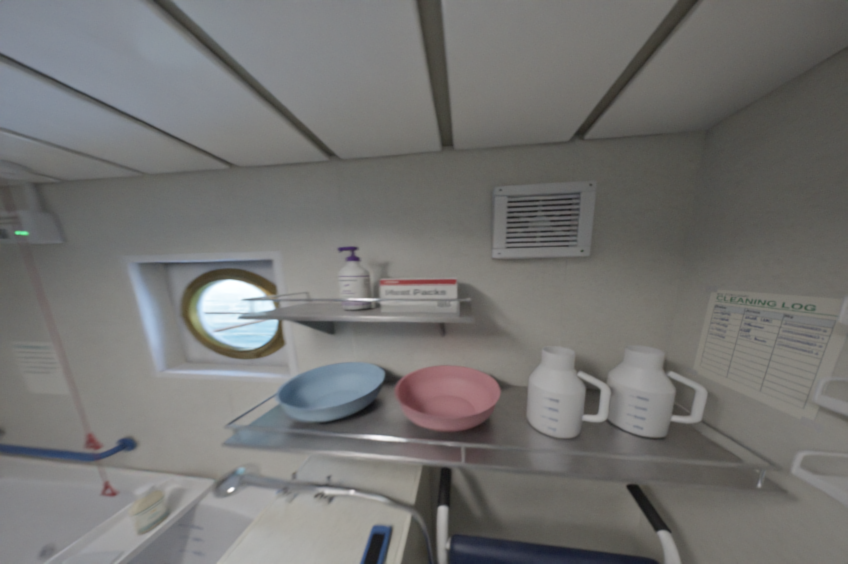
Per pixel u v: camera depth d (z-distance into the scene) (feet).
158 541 2.767
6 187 2.498
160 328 2.742
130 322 2.636
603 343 2.043
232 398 2.662
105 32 0.948
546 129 1.627
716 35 0.994
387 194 2.029
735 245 1.496
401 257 2.118
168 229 2.355
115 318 2.651
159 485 2.729
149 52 1.034
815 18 0.932
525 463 1.304
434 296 1.601
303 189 2.111
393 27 0.944
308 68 1.125
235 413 2.698
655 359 1.465
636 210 1.822
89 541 2.214
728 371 1.532
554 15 0.908
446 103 1.425
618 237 1.873
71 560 2.043
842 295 1.073
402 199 2.022
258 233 2.244
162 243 2.394
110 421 2.974
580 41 1.012
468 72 1.159
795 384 1.222
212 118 1.468
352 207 2.087
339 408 1.565
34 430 3.186
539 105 1.394
